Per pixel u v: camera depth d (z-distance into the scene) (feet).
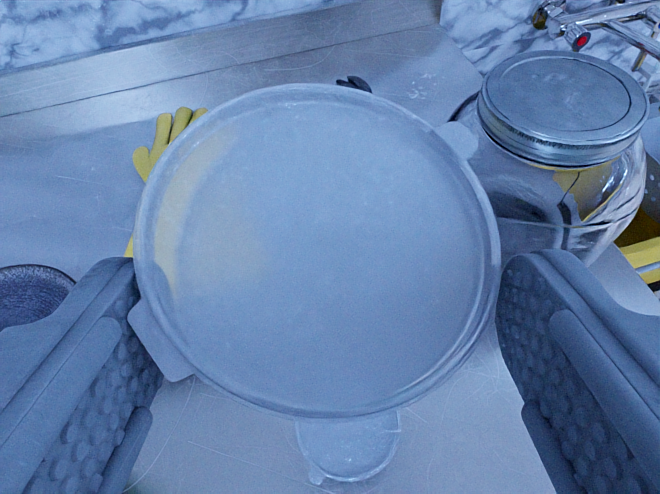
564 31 2.258
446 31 2.380
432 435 1.094
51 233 1.604
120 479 0.225
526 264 0.272
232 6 2.007
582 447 0.212
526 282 0.268
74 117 2.021
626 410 0.169
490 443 1.071
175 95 2.054
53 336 0.205
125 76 2.066
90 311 0.227
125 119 1.977
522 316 0.277
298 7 2.083
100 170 1.787
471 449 1.067
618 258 1.345
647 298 1.259
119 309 0.240
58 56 1.995
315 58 2.138
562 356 0.226
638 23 2.645
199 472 1.088
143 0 1.895
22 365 0.188
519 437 1.074
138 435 0.247
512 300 0.290
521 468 1.034
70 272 1.491
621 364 0.185
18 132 1.991
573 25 2.226
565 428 0.228
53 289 1.412
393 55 2.098
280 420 1.146
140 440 0.247
